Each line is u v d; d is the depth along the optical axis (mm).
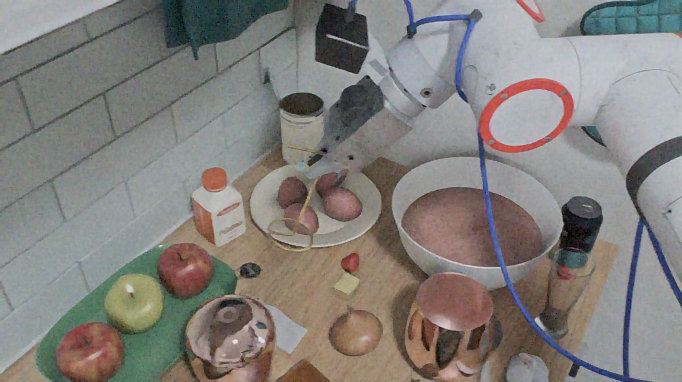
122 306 802
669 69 535
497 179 972
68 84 736
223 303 746
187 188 995
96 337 763
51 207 778
